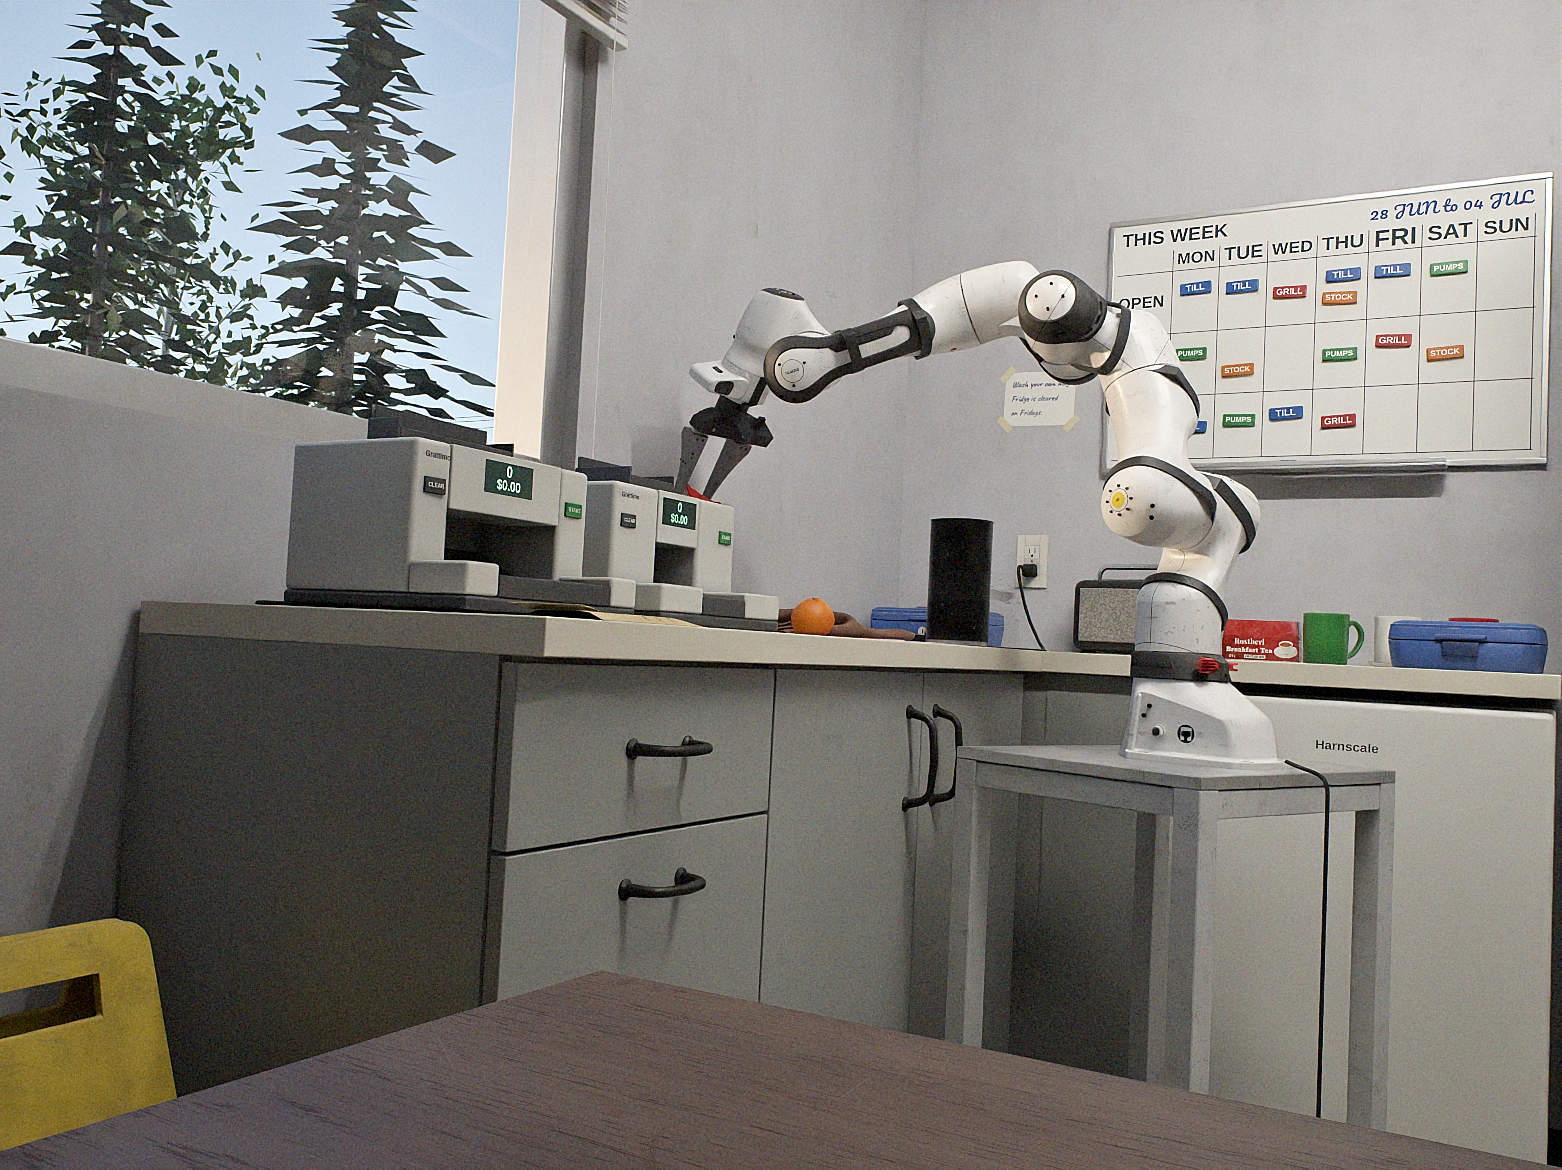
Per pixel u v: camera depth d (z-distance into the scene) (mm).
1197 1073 1489
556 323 2042
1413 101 2601
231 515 1515
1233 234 2743
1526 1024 1894
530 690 1164
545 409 2024
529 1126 389
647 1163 366
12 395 1296
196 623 1362
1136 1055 2004
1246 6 2774
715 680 1424
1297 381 2661
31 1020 1144
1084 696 2257
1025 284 1932
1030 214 2981
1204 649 1737
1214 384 2742
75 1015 1181
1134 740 1746
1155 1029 2001
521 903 1159
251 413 1565
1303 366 2657
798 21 2626
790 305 2042
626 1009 517
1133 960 2020
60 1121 1089
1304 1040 2038
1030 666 2207
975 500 2999
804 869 1604
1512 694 1924
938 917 1965
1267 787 1579
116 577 1394
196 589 1477
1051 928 2257
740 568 2474
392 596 1288
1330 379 2630
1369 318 2602
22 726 1311
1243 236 2733
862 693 1732
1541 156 2484
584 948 1237
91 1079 1120
